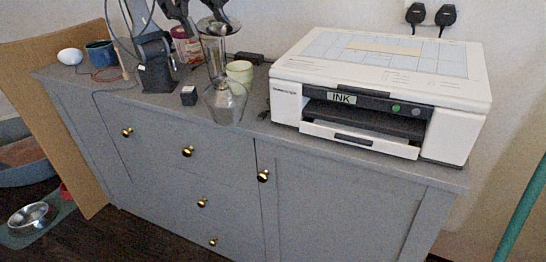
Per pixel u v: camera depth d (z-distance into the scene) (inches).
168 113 32.69
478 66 23.79
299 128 26.60
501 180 37.85
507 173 37.01
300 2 36.55
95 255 53.41
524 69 30.32
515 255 43.42
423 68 23.94
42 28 65.10
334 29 32.87
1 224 60.48
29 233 57.38
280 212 35.19
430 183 22.58
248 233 40.97
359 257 33.14
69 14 58.21
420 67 24.11
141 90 36.07
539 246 41.02
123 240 55.68
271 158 29.94
